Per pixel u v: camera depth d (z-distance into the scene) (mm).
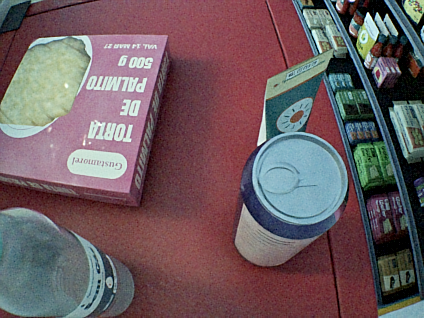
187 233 323
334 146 364
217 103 392
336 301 287
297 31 448
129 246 317
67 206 336
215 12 467
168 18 463
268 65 418
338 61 1643
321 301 288
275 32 447
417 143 946
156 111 372
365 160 1303
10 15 494
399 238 1204
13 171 307
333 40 1619
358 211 328
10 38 468
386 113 1093
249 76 410
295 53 428
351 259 305
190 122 380
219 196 340
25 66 374
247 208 186
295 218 174
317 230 175
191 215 332
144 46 377
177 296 295
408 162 985
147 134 343
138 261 310
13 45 458
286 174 183
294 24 455
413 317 571
